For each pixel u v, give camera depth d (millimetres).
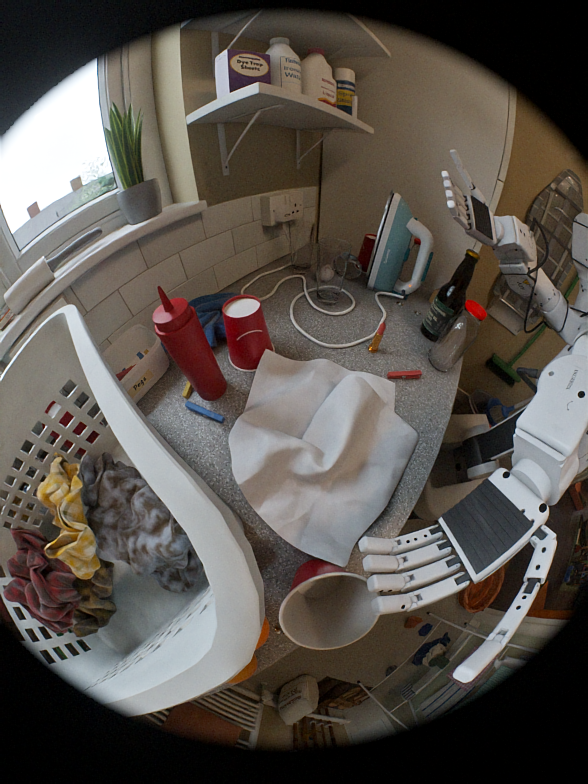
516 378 780
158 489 60
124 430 72
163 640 61
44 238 170
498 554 61
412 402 333
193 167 254
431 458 276
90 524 134
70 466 142
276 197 417
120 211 279
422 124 177
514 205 319
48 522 161
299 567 201
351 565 201
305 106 144
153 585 168
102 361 96
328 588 179
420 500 697
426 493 673
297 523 224
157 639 72
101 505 177
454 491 647
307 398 311
